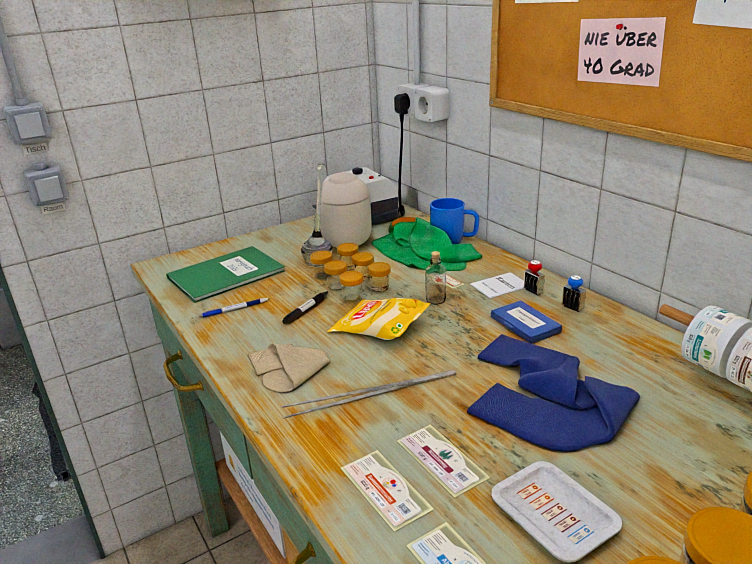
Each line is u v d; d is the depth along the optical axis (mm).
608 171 1118
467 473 801
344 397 961
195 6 1360
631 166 1075
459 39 1347
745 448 820
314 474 819
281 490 880
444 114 1441
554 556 689
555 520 728
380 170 1778
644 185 1064
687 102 947
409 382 975
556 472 781
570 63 1107
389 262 1380
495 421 884
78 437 1580
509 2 1186
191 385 1162
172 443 1738
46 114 1283
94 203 1396
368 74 1647
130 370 1590
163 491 1780
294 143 1605
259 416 931
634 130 1032
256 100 1510
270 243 1510
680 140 969
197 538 1794
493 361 1015
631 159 1071
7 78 1225
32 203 1329
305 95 1573
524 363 980
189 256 1466
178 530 1823
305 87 1566
